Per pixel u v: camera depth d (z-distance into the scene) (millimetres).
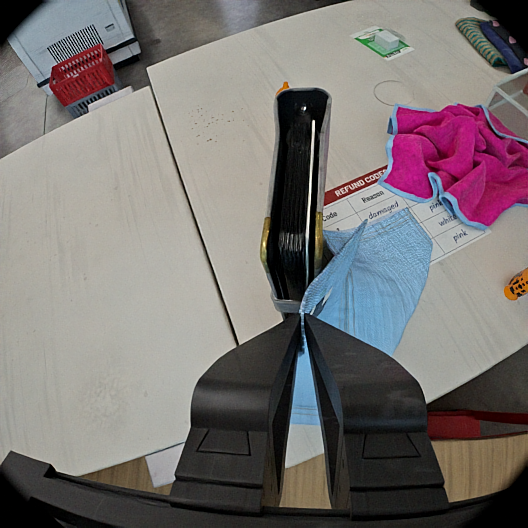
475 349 287
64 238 418
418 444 58
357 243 227
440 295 315
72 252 406
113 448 295
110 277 380
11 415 321
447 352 291
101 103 550
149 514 51
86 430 305
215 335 331
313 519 51
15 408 324
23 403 325
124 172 454
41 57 1861
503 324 292
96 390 323
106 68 1756
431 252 330
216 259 370
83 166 475
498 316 297
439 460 354
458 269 324
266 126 452
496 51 445
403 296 299
